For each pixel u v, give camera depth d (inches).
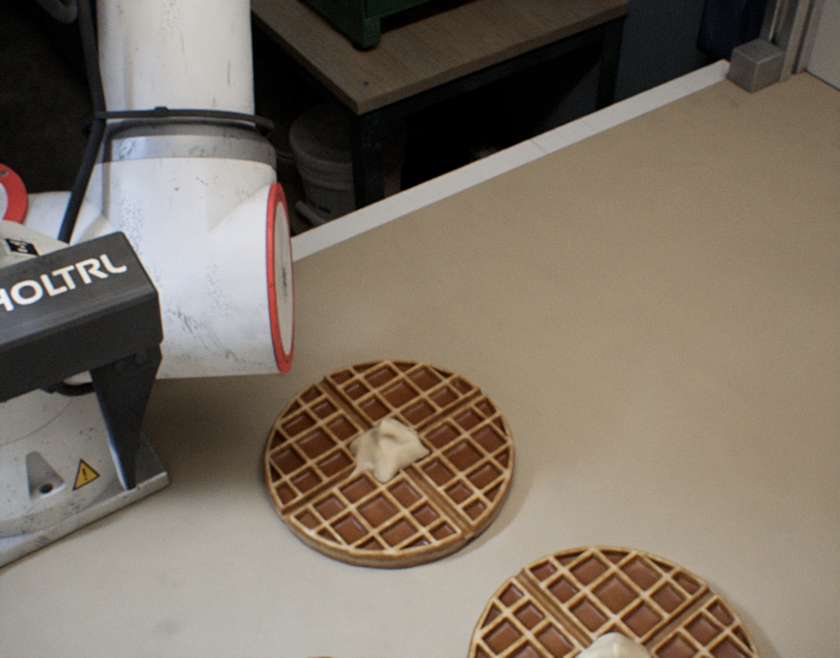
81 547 28.29
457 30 63.93
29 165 94.62
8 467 26.75
